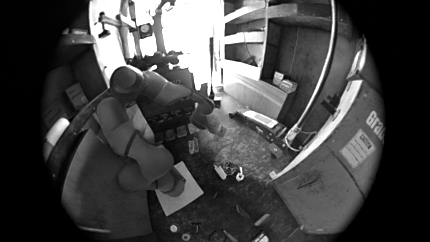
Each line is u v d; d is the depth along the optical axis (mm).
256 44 887
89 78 246
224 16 856
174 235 270
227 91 1560
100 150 225
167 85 339
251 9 490
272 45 615
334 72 290
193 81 614
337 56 217
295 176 300
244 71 944
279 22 443
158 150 300
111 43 507
